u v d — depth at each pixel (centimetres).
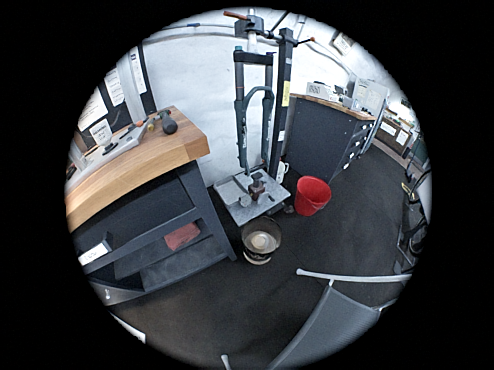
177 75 46.4
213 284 66.0
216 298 59.7
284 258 77.7
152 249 40.7
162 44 25.5
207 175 115.6
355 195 113.8
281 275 69.8
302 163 125.4
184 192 22.4
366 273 58.7
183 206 24.3
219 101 75.1
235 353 33.5
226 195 78.1
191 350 31.3
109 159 13.3
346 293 53.1
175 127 16.3
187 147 14.5
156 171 13.7
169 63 37.5
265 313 53.1
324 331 27.5
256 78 74.2
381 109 97.3
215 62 50.3
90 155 17.2
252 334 43.5
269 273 71.3
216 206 108.8
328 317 32.1
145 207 18.5
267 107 42.7
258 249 64.6
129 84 15.6
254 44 23.2
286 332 42.8
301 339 26.6
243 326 47.4
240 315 52.5
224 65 54.8
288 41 27.1
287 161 144.4
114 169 11.4
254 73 69.6
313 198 107.0
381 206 100.3
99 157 13.5
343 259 71.2
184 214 25.8
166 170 14.6
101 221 12.9
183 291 60.4
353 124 62.2
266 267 74.2
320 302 37.4
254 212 69.6
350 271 63.6
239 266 75.0
